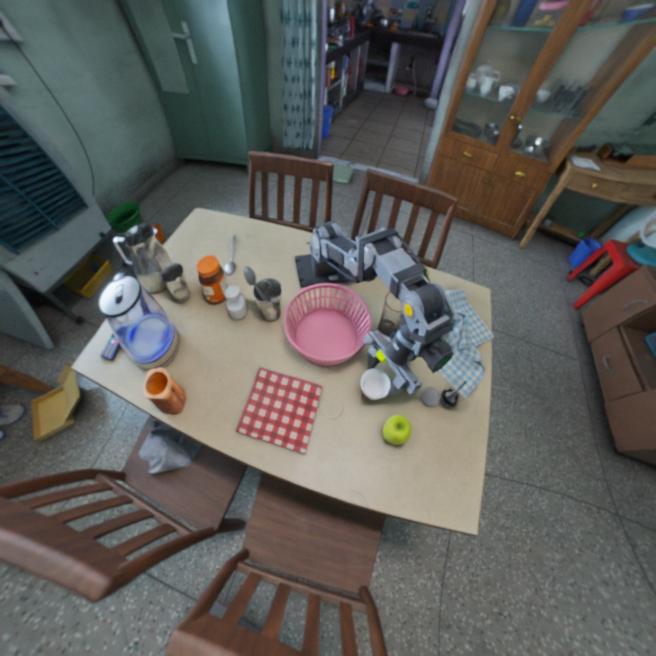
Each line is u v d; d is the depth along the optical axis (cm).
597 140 183.7
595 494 127.5
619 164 170.6
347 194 247.3
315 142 263.7
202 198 237.2
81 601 96.8
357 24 387.5
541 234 246.9
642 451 126.2
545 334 182.0
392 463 65.2
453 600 102.8
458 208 232.1
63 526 47.2
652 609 108.3
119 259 195.2
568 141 162.4
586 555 114.0
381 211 237.1
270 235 102.8
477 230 236.3
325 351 79.3
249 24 178.4
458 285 95.9
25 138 114.4
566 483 129.7
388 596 103.0
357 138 316.1
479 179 206.0
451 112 174.9
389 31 373.9
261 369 74.8
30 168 123.3
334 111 343.9
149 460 86.5
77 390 126.1
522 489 128.0
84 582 38.9
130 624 94.0
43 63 152.9
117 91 185.4
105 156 190.1
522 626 100.4
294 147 262.1
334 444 66.9
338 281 92.1
